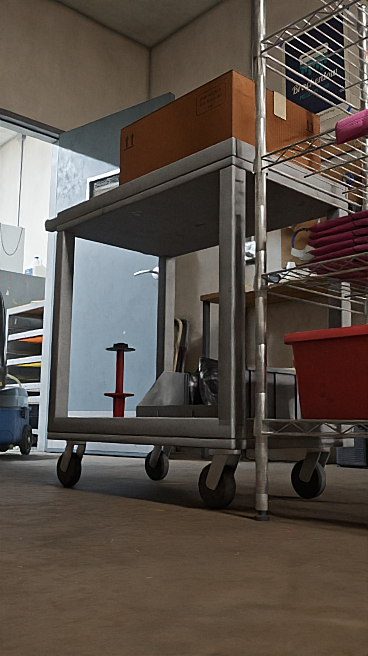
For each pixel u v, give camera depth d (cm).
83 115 439.8
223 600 70.1
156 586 75.7
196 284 419.4
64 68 433.1
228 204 145.8
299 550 98.6
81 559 89.9
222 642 56.7
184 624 61.6
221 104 159.2
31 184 605.8
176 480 215.2
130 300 364.6
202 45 442.6
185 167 158.5
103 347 372.9
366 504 157.3
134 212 180.9
